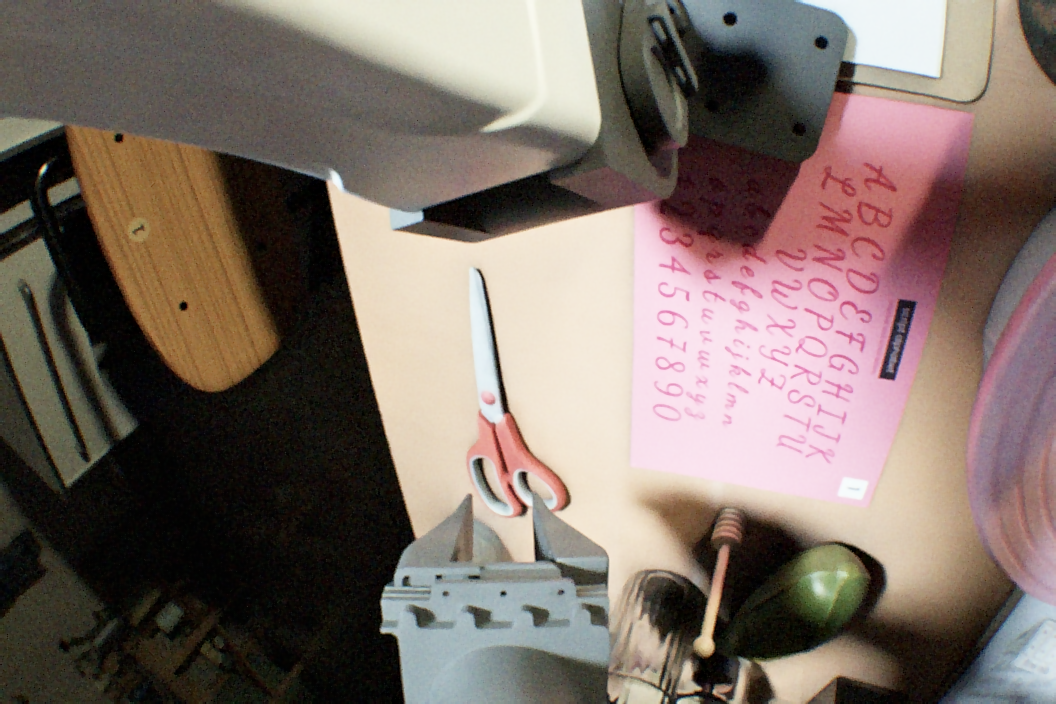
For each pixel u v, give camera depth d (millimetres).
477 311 375
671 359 345
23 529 2157
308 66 78
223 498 2573
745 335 319
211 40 65
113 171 466
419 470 503
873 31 209
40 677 2184
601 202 162
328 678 3568
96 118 76
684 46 237
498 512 472
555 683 182
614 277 333
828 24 208
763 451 355
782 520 381
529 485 458
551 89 115
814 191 263
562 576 219
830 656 440
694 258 307
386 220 373
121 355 969
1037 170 209
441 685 187
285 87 82
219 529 2829
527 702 166
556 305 359
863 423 317
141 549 2590
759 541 399
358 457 1896
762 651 380
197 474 2560
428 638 195
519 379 402
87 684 2477
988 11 182
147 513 2804
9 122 532
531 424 421
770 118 240
